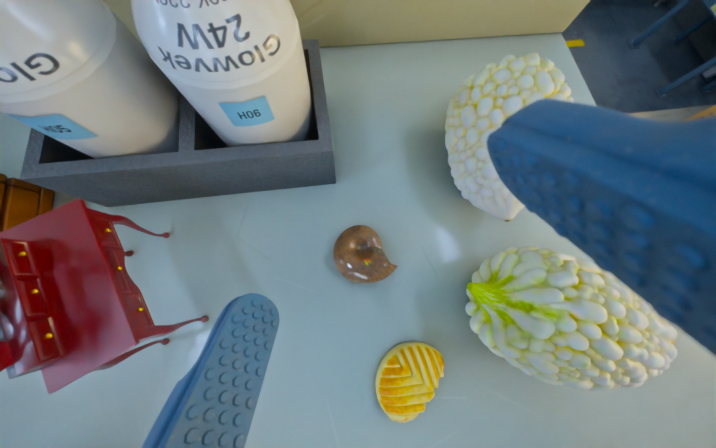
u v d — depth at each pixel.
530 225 0.197
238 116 0.122
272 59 0.105
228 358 0.064
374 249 0.160
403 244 0.186
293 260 0.178
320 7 0.197
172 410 0.052
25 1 0.086
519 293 0.120
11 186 0.156
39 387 0.148
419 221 0.192
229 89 0.106
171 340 0.159
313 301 0.171
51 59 0.093
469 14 0.221
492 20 0.231
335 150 0.204
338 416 0.154
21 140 0.188
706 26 1.382
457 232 0.191
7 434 0.141
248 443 0.147
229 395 0.060
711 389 0.173
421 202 0.196
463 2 0.210
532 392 0.165
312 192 0.192
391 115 0.216
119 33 0.112
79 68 0.100
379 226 0.189
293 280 0.174
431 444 0.153
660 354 0.108
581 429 0.161
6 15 0.084
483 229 0.193
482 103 0.143
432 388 0.148
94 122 0.117
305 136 0.168
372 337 0.167
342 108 0.215
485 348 0.170
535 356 0.110
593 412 0.164
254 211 0.185
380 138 0.209
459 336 0.171
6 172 0.181
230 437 0.055
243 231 0.181
